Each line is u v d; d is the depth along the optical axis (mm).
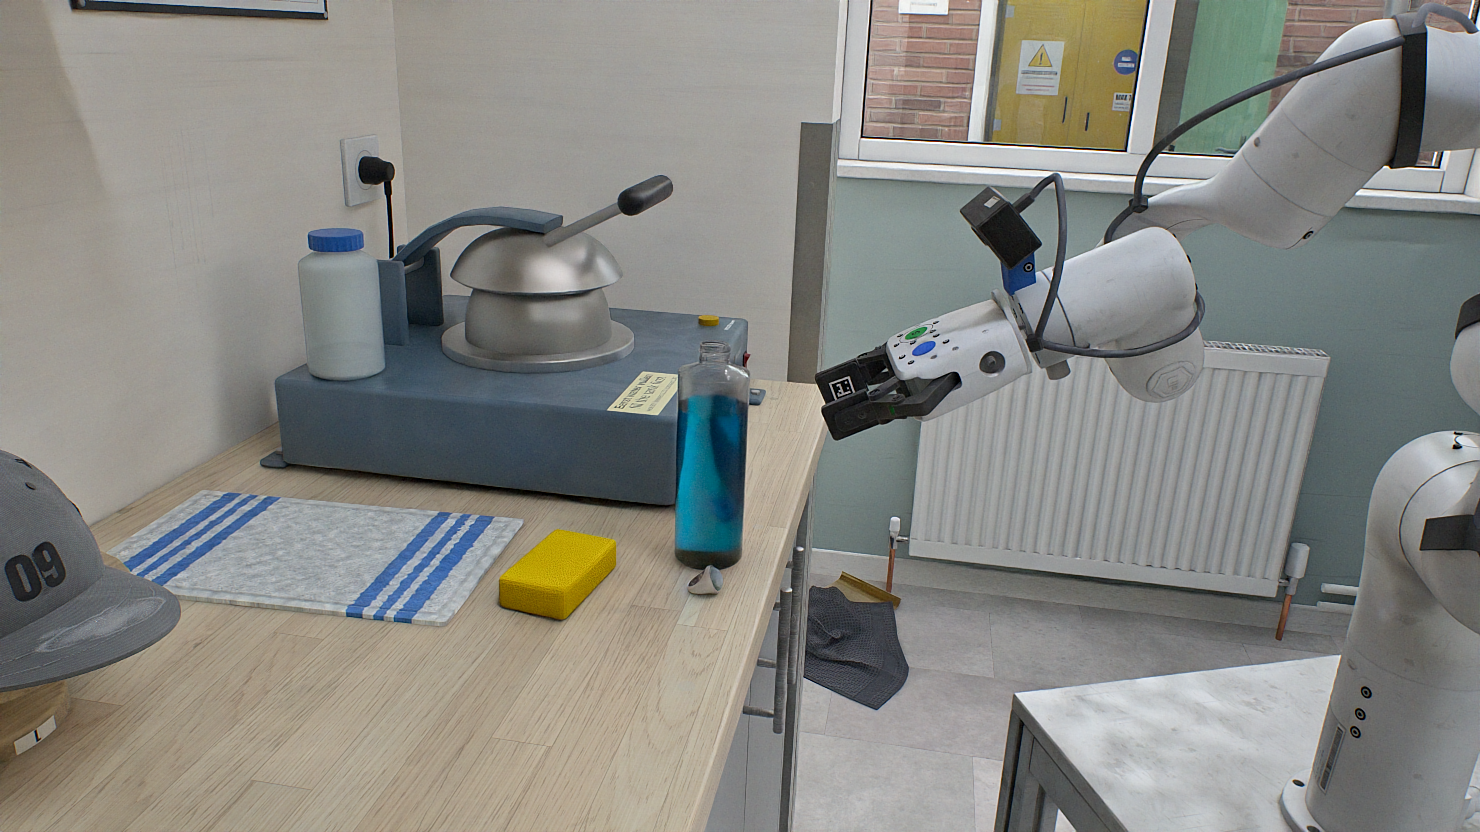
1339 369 2452
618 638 819
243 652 782
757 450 1203
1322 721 934
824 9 1329
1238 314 2455
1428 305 2374
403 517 996
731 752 1062
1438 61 709
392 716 716
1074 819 869
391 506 1028
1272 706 953
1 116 848
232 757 670
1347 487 2534
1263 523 2502
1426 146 774
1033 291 845
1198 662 2507
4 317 869
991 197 837
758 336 1480
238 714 712
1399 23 710
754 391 1366
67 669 591
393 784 652
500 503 1044
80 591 659
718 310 1479
